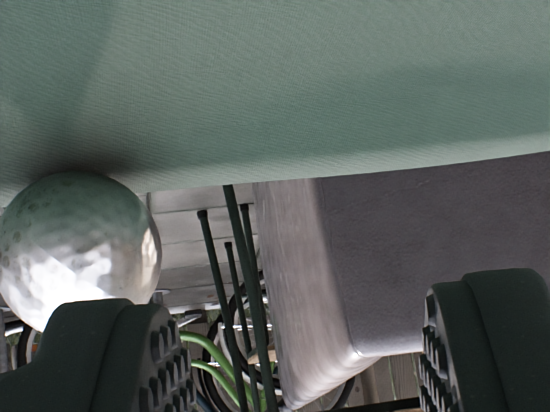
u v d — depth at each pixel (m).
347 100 0.253
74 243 0.235
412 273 1.060
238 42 0.220
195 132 0.256
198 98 0.242
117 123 0.246
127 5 0.197
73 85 0.227
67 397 0.080
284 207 1.316
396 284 1.056
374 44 0.230
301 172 0.279
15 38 0.202
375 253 1.062
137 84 0.232
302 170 0.278
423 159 0.282
